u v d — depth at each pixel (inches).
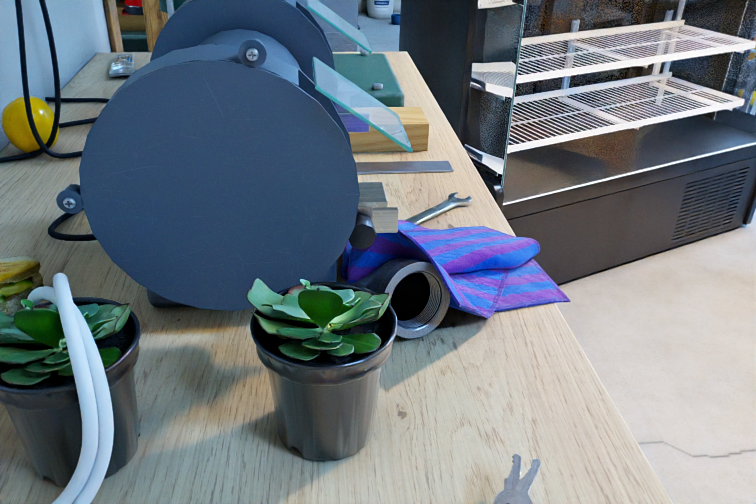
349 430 16.73
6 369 15.49
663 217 90.87
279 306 16.42
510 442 17.95
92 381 14.05
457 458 17.42
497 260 24.68
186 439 17.77
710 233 98.34
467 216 29.23
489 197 30.93
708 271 90.94
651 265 91.95
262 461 17.19
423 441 17.91
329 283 17.96
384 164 33.66
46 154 34.06
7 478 16.54
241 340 21.43
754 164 95.70
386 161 34.30
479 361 20.81
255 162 17.65
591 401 19.38
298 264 19.33
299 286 17.70
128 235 18.31
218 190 17.93
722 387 70.78
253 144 17.40
